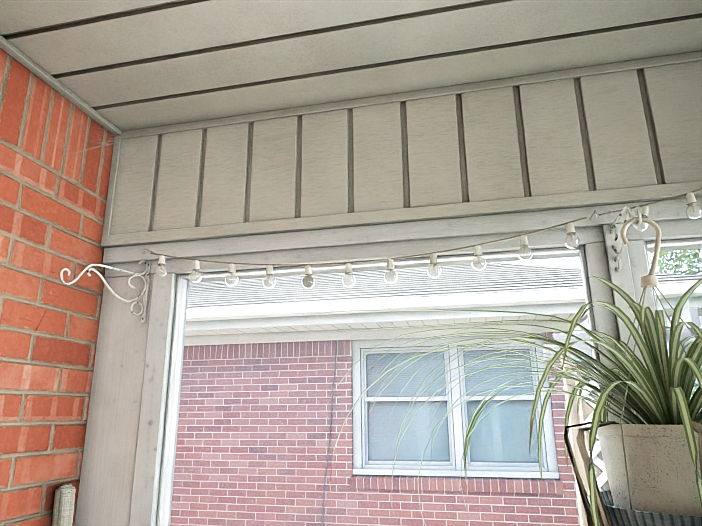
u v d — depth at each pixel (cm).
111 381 144.1
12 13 114.4
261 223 142.5
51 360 132.2
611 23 118.4
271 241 142.2
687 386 87.1
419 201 134.3
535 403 66.8
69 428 136.5
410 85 140.3
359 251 137.1
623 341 115.9
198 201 150.7
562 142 129.8
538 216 127.4
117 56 128.3
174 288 148.3
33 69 131.1
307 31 121.7
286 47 125.5
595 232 124.7
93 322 147.9
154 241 149.1
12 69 126.5
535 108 133.7
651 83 128.5
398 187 136.7
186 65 131.8
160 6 113.8
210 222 147.0
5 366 118.9
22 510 120.8
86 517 135.4
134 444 137.7
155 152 157.9
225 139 153.3
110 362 145.8
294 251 141.4
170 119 155.8
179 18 116.1
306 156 145.5
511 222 128.5
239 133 152.7
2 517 115.6
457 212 130.6
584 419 289.3
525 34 121.7
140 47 125.2
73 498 129.6
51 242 134.8
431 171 135.7
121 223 153.9
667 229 121.1
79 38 122.1
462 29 120.0
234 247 144.4
